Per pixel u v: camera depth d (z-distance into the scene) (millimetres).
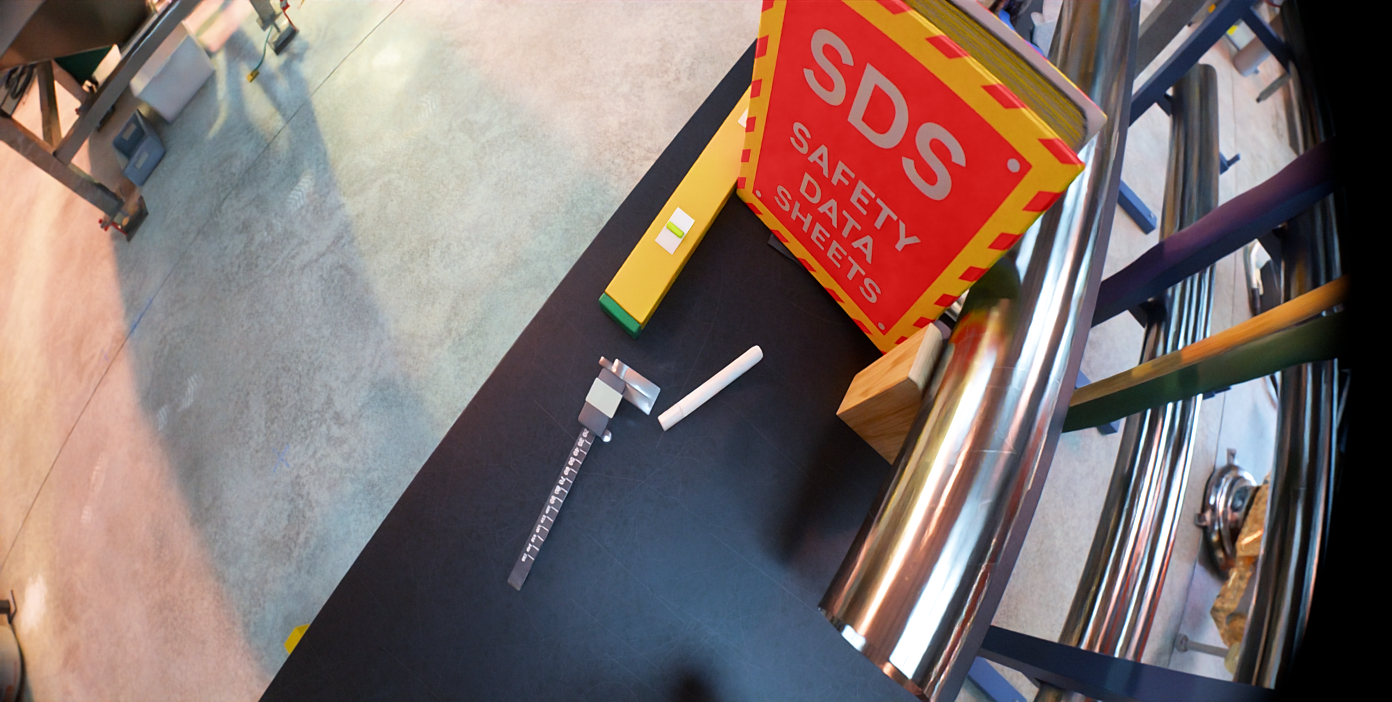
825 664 426
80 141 1232
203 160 1664
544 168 1548
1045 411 282
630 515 479
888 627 251
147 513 1234
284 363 1381
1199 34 915
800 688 421
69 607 1119
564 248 1459
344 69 1746
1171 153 986
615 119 1596
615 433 504
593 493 486
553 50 1704
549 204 1507
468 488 491
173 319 1447
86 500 1242
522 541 474
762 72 411
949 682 410
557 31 1734
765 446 494
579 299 549
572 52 1697
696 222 548
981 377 299
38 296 1524
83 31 1215
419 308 1419
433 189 1544
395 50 1756
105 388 1373
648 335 534
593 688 429
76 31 1181
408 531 478
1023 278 316
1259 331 346
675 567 462
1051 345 291
